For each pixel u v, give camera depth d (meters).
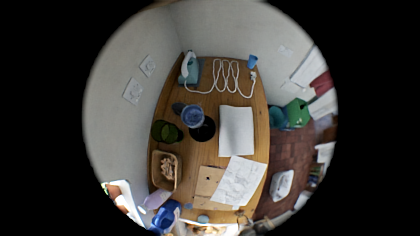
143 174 0.267
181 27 0.336
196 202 0.285
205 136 0.400
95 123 0.072
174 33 0.358
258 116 0.424
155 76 0.351
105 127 0.113
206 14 0.243
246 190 0.305
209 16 0.259
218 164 0.365
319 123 1.112
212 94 0.476
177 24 0.304
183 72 0.402
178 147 0.397
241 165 0.352
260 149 0.371
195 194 0.307
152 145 0.356
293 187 0.763
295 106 0.835
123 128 0.197
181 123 0.434
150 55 0.263
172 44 0.397
